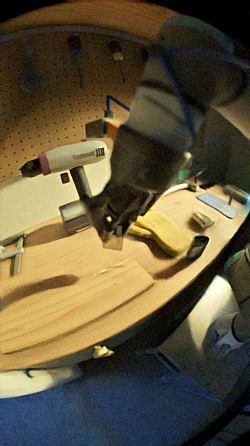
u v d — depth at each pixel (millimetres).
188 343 262
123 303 206
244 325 156
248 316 153
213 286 369
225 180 969
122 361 719
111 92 261
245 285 189
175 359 238
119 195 135
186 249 280
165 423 255
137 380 593
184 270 250
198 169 681
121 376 632
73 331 184
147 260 282
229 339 188
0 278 276
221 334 224
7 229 399
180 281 234
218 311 302
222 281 373
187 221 364
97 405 459
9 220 387
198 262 258
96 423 328
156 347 294
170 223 334
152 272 259
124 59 176
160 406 392
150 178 107
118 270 248
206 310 318
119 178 120
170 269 257
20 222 412
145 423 294
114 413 399
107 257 300
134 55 165
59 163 249
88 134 151
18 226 416
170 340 282
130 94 281
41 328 175
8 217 380
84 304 205
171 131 74
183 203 441
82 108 271
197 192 506
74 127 301
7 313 209
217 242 289
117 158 110
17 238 371
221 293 342
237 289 210
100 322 199
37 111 227
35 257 320
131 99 295
